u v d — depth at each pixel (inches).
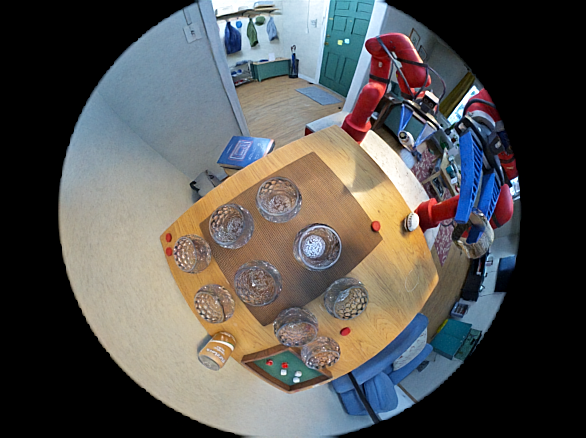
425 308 29.10
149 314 4.60
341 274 10.90
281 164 13.90
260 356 7.49
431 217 13.33
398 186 17.86
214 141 29.87
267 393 4.91
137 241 8.17
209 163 35.35
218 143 31.43
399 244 11.57
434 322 24.07
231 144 25.71
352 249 11.50
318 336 9.19
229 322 9.51
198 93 15.23
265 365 7.69
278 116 54.60
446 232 38.86
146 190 12.91
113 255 3.87
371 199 12.92
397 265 10.95
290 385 6.29
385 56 4.64
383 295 10.14
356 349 8.23
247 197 12.80
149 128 12.79
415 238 11.66
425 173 48.07
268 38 35.48
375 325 9.10
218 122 25.49
